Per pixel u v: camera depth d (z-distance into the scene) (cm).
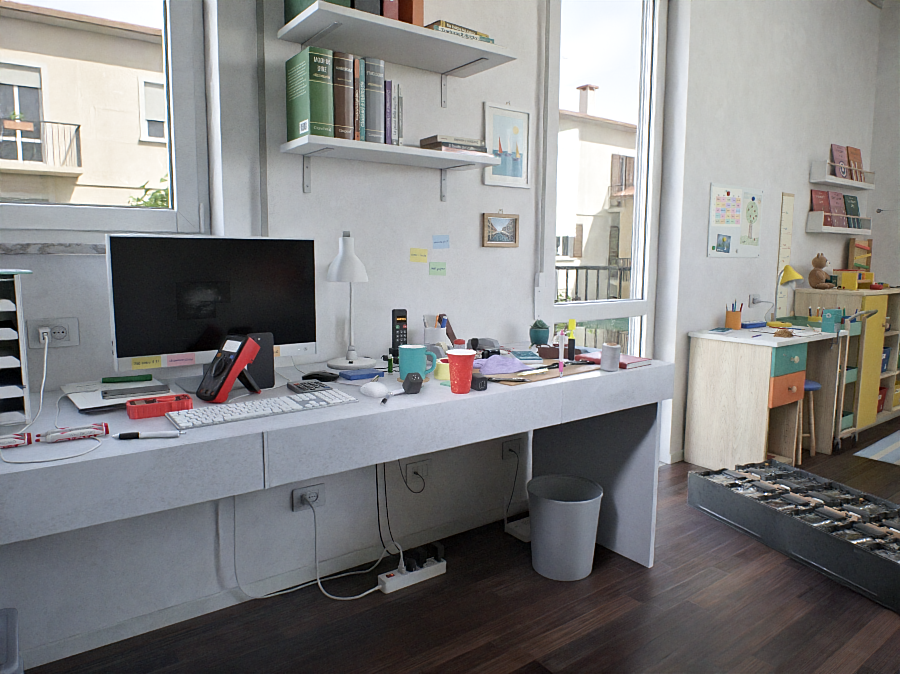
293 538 209.5
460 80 230.4
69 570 170.1
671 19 316.9
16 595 163.0
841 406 353.1
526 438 270.3
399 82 215.4
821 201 407.3
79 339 165.3
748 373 308.1
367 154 196.5
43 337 155.0
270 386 168.7
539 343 252.6
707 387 326.9
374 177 213.5
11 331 127.7
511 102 245.9
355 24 176.5
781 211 381.3
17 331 139.3
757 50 347.8
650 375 204.5
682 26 312.2
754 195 359.4
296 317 181.0
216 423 132.3
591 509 211.7
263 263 173.7
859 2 418.4
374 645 178.6
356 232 211.7
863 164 447.0
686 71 312.3
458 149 209.1
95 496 110.4
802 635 183.3
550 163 261.8
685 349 335.2
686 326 333.5
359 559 224.8
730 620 191.3
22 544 162.8
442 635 183.7
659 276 333.9
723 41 327.3
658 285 334.8
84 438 121.6
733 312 342.4
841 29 406.3
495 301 251.7
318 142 177.3
